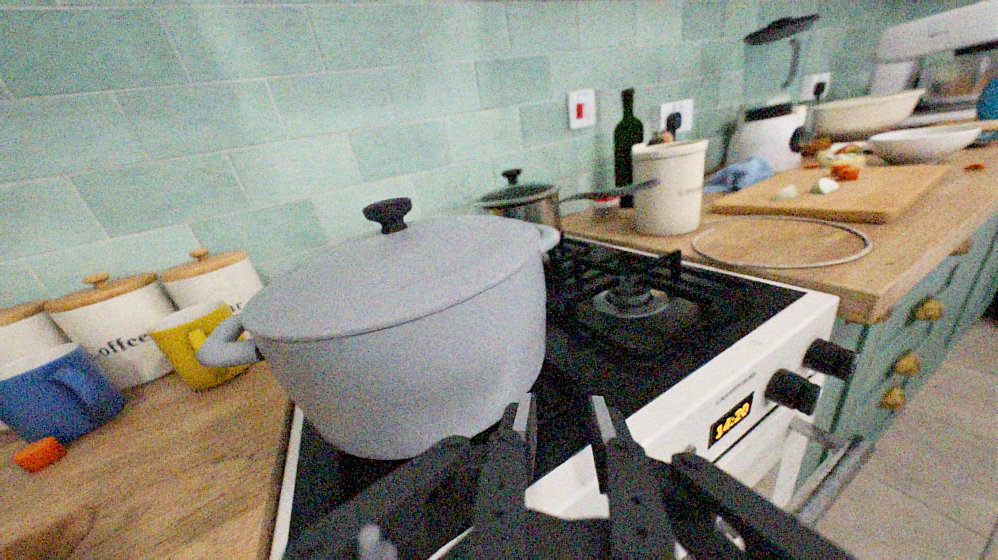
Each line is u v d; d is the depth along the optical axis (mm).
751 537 71
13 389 321
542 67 734
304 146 567
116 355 426
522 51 702
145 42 450
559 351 352
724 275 436
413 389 178
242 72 505
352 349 164
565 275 501
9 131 417
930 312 622
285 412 334
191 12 463
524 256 207
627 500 74
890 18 1435
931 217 458
